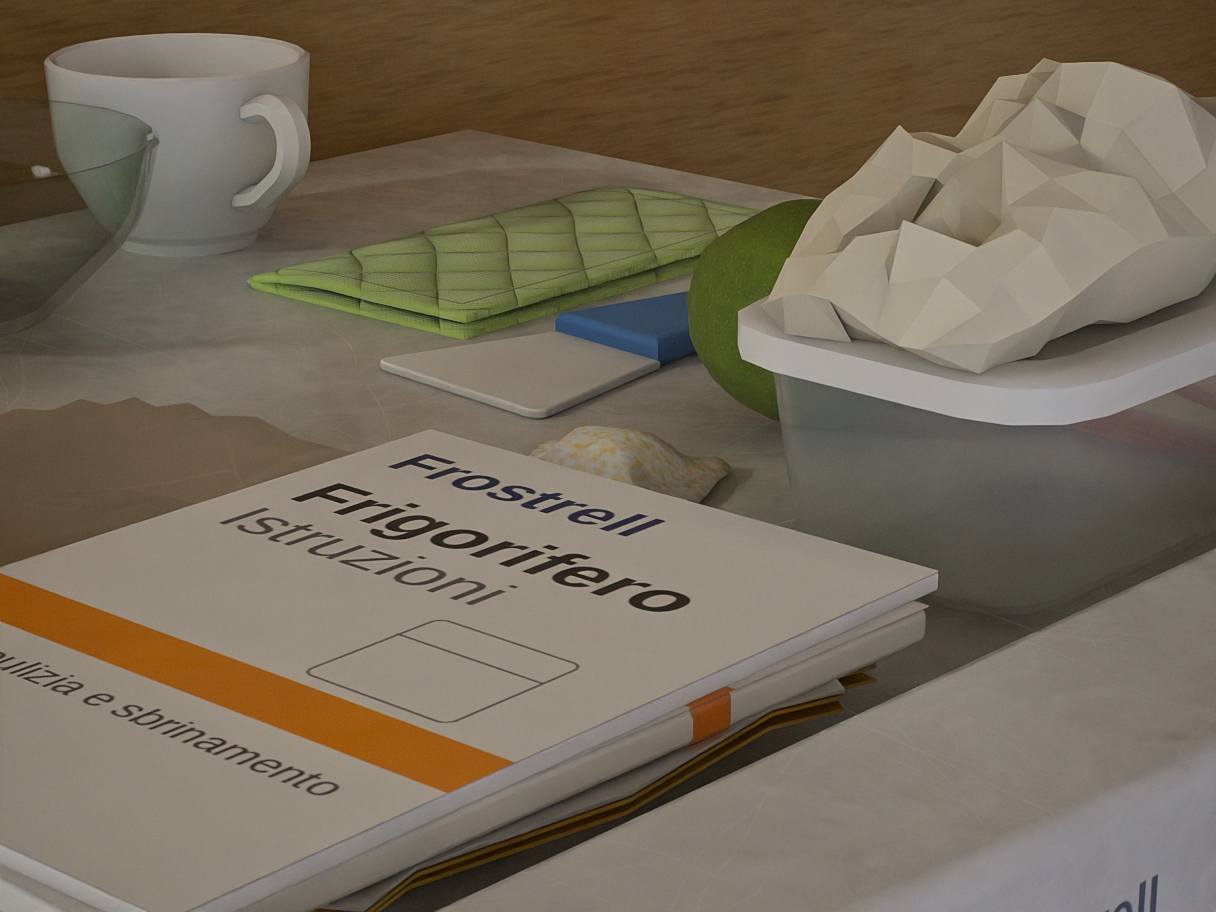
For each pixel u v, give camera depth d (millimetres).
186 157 944
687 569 609
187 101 937
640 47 1325
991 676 557
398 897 499
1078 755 522
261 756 518
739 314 675
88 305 913
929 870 478
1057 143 669
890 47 1443
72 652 564
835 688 578
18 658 561
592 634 574
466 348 856
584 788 532
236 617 582
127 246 977
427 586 599
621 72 1321
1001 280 622
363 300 913
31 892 476
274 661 560
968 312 618
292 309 909
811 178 1425
